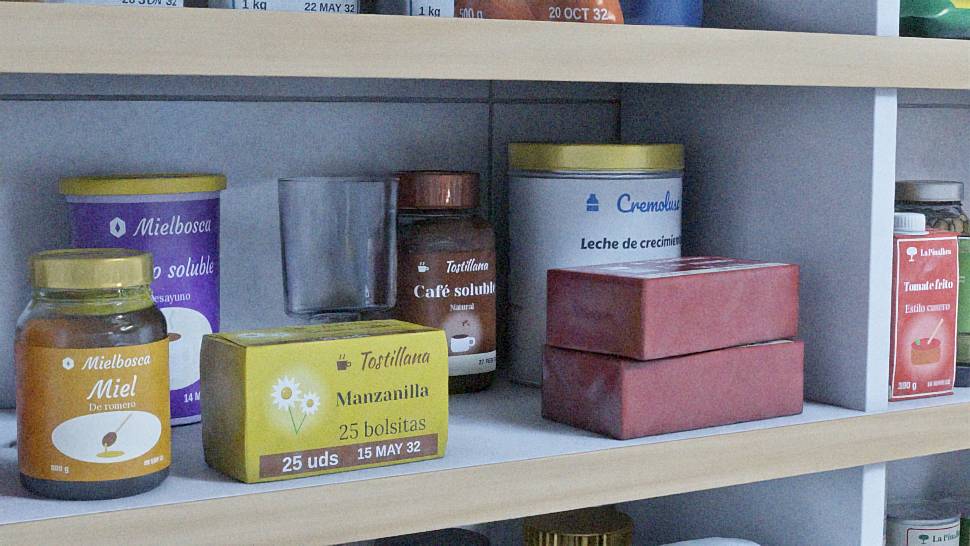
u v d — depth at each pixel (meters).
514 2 0.939
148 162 1.037
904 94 1.383
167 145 1.043
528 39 0.827
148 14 0.721
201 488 0.783
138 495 0.767
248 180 1.075
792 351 0.973
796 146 1.037
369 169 1.121
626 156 1.042
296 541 0.785
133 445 0.758
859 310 0.993
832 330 1.015
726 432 0.928
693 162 1.135
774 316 0.972
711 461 0.917
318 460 0.810
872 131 0.975
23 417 0.759
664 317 0.901
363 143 1.117
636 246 1.053
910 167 1.394
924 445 1.008
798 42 0.922
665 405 0.918
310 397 0.804
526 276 1.075
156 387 0.768
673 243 1.077
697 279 0.918
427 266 1.027
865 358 0.990
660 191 1.060
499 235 1.182
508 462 0.846
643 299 0.889
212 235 0.941
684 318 0.913
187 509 0.753
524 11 0.942
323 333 0.834
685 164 1.143
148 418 0.764
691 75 0.884
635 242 1.052
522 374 1.085
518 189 1.078
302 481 0.799
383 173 1.127
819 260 1.023
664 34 0.872
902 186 1.285
